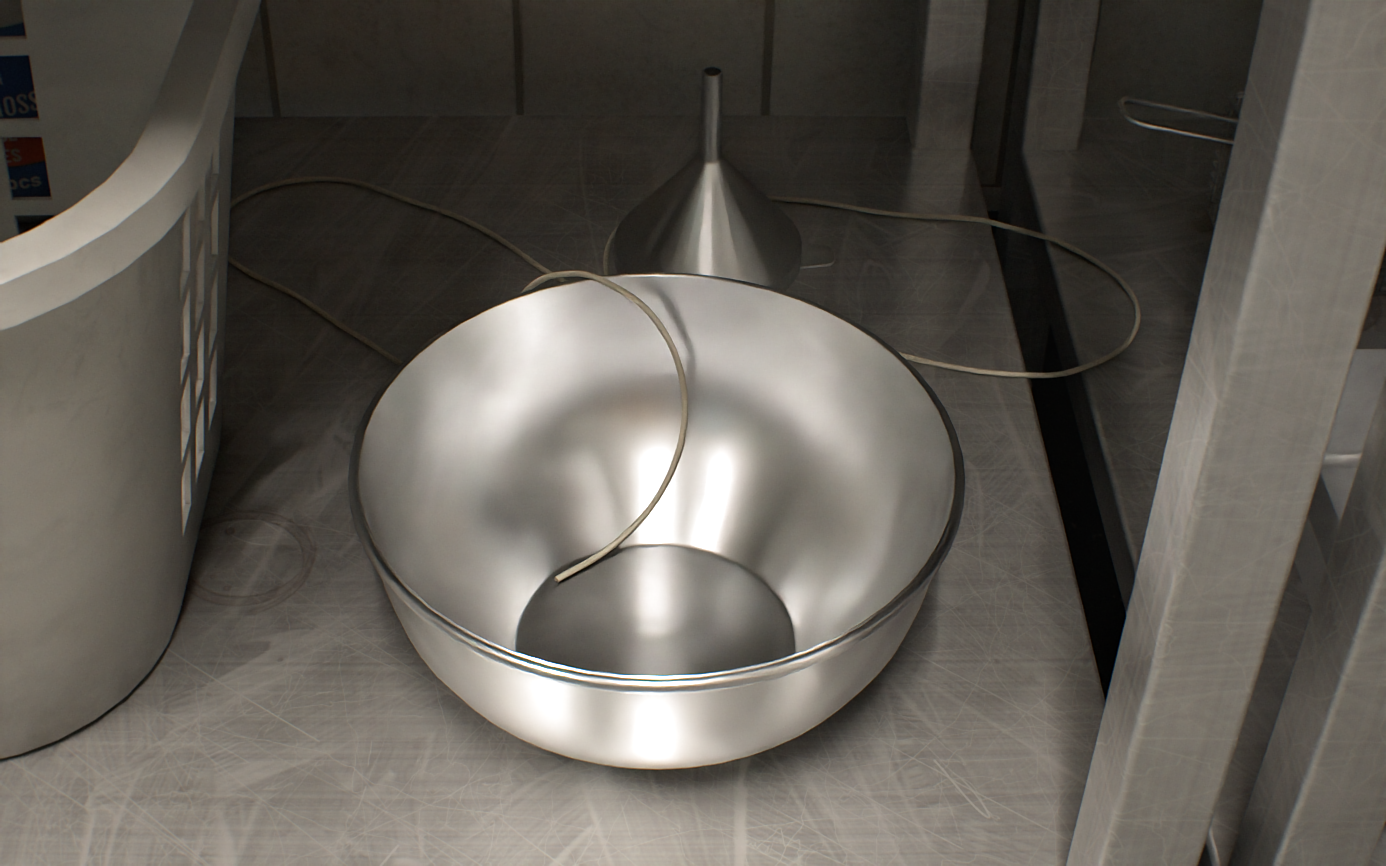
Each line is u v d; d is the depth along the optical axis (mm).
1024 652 821
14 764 761
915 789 764
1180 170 1108
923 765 773
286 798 753
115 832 738
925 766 773
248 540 863
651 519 865
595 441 865
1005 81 1186
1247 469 542
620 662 809
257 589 840
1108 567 1146
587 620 827
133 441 690
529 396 849
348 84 1175
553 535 852
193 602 833
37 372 616
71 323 615
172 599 800
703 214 988
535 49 1163
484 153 1106
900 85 1186
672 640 820
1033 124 1109
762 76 1181
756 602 837
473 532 829
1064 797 762
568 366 852
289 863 729
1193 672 597
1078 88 1094
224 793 754
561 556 851
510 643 814
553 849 738
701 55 1169
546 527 851
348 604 834
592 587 842
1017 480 903
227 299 997
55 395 630
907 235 1052
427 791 758
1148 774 629
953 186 1089
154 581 764
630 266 1005
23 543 669
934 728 788
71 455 657
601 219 1058
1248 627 585
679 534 864
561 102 1188
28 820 740
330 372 954
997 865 736
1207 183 1098
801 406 848
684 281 838
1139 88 1191
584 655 812
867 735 784
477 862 732
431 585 797
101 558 710
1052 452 1224
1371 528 577
